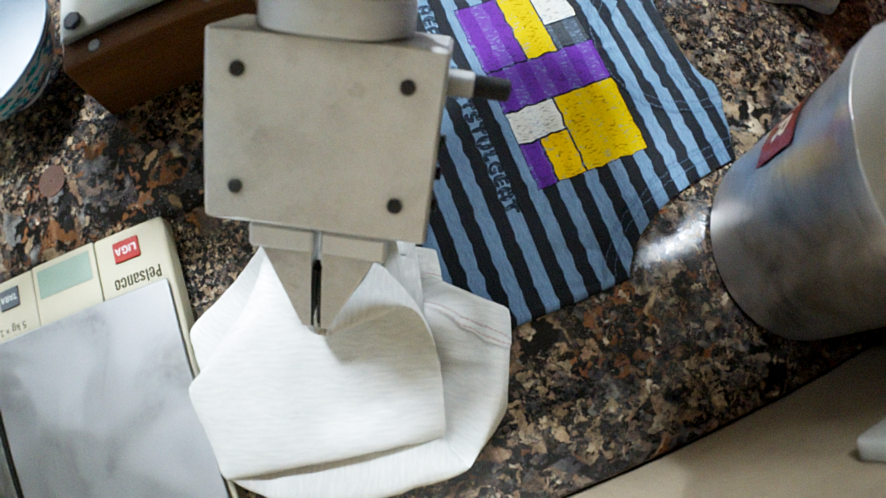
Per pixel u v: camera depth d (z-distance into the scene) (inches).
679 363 13.91
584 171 14.94
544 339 14.10
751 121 15.38
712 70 15.74
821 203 9.54
